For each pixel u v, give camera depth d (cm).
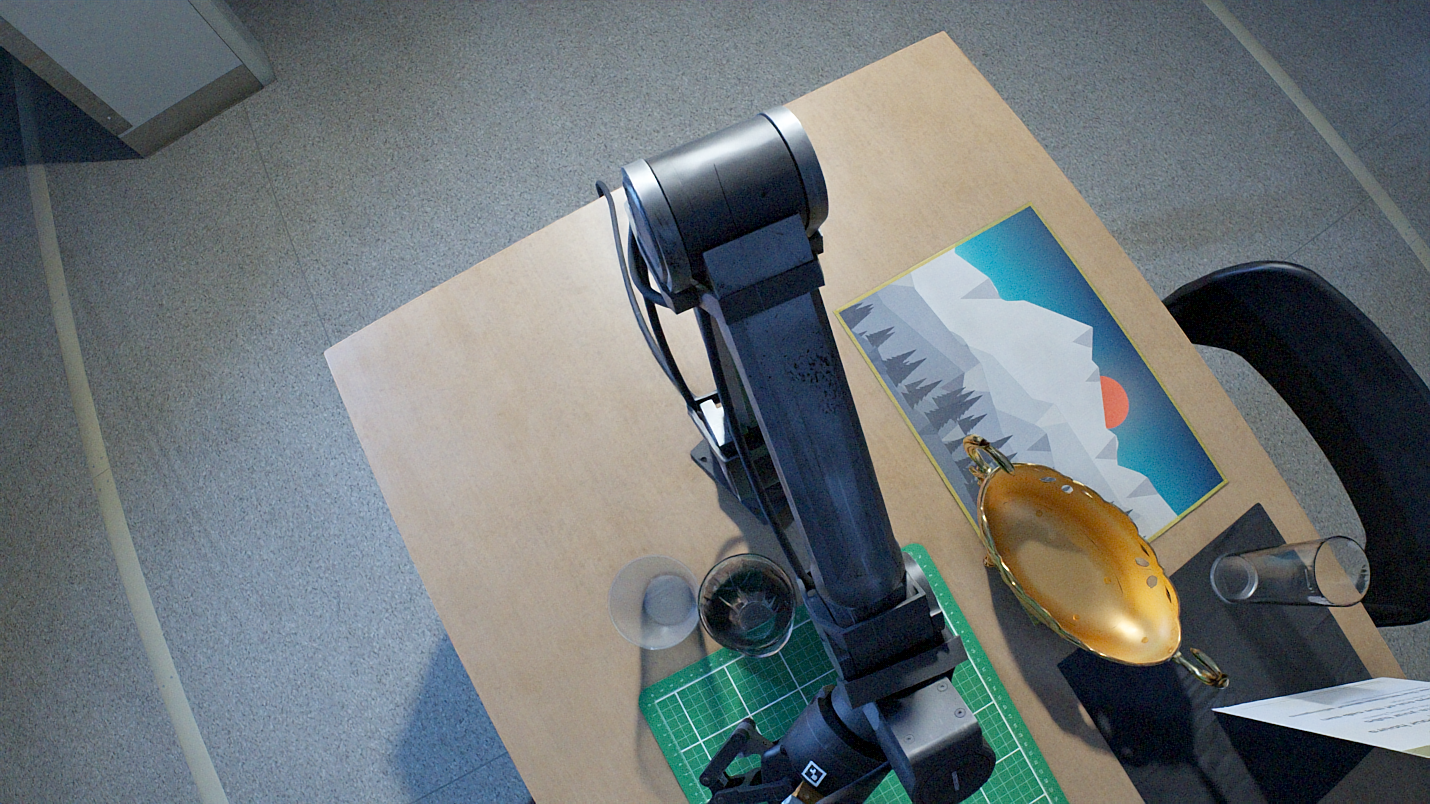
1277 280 74.6
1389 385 70.6
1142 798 63.0
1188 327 88.4
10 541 142.5
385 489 72.2
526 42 175.5
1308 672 65.6
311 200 164.4
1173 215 160.8
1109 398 73.8
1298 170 164.4
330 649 136.9
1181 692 65.6
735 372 49.4
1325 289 71.2
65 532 143.1
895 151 82.0
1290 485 143.2
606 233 79.6
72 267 161.4
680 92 170.4
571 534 70.9
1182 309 86.4
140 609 138.5
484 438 73.6
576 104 169.9
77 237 163.7
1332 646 66.2
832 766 48.5
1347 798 62.0
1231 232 159.6
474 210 162.6
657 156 34.4
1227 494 70.9
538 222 161.5
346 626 138.2
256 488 145.9
